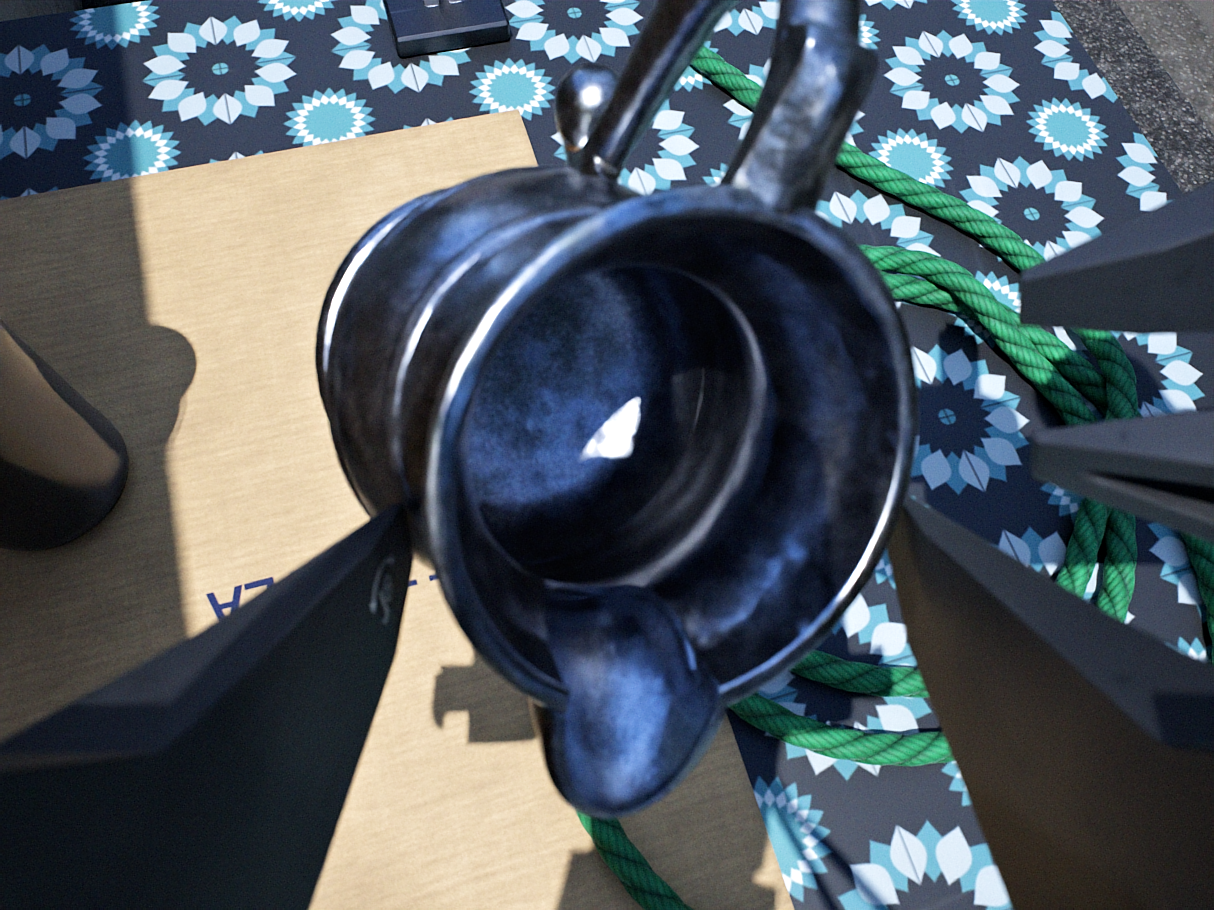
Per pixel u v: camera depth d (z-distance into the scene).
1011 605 0.092
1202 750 0.066
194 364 0.367
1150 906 0.074
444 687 0.322
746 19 0.475
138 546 0.335
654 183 0.426
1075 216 0.436
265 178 0.407
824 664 0.327
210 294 0.381
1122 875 0.077
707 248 0.108
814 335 0.118
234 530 0.340
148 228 0.392
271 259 0.390
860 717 0.331
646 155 0.433
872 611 0.348
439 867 0.298
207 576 0.332
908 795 0.321
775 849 0.311
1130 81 1.536
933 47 0.476
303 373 0.369
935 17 0.486
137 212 0.395
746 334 0.128
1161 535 0.370
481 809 0.306
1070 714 0.083
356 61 0.444
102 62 0.432
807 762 0.323
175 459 0.350
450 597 0.094
